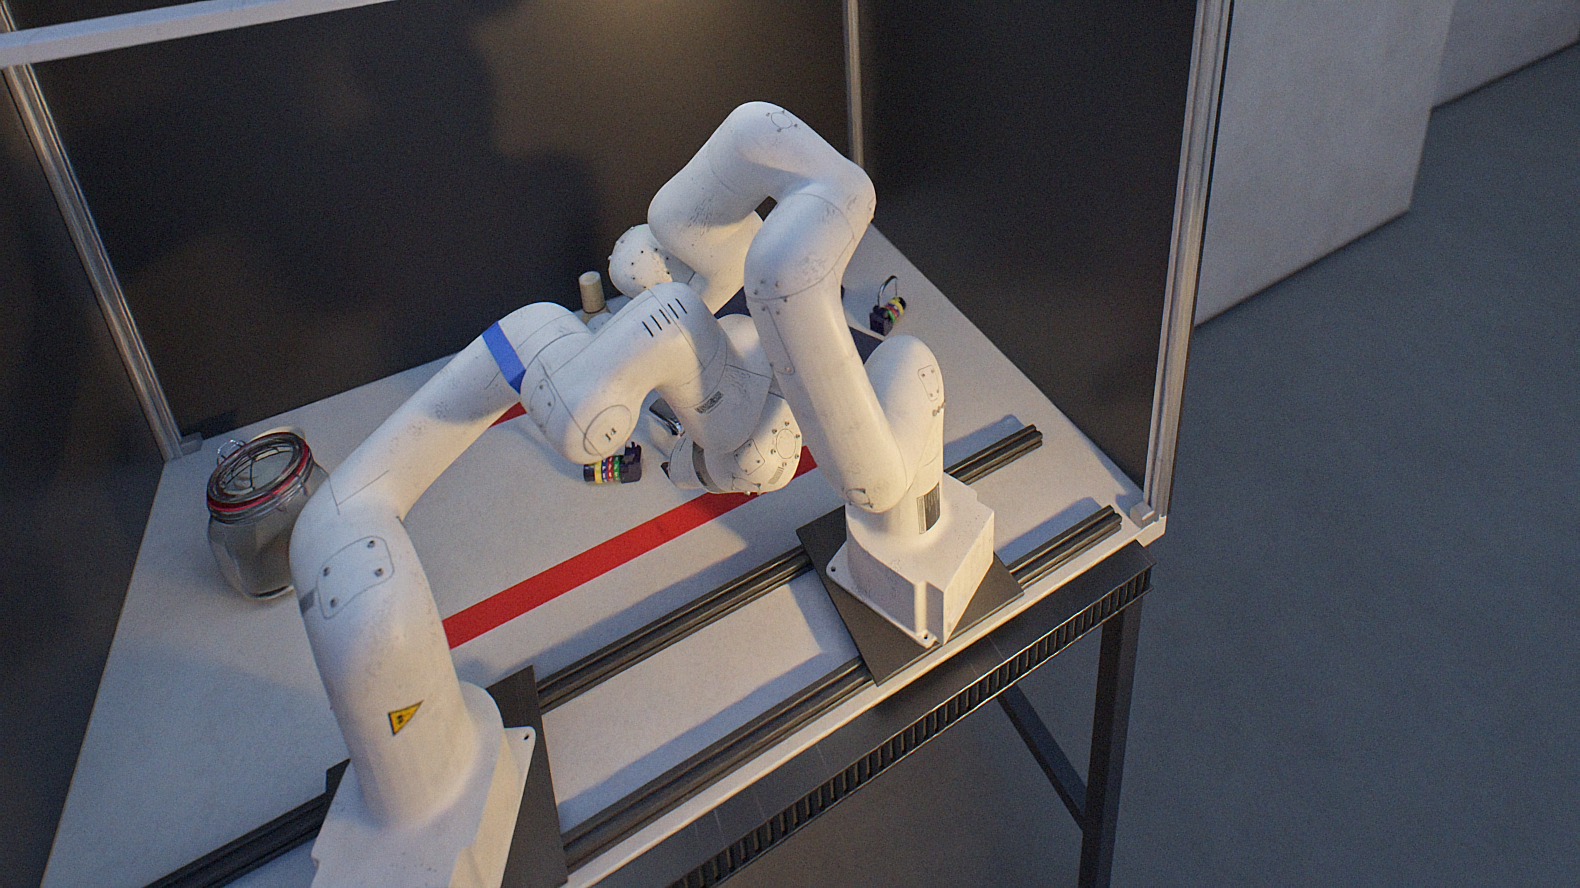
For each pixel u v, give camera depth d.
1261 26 2.108
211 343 1.087
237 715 0.798
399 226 1.158
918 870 1.290
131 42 0.600
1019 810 1.354
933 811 1.358
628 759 0.748
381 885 0.598
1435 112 3.473
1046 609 0.856
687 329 0.708
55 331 0.890
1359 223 2.676
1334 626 1.595
